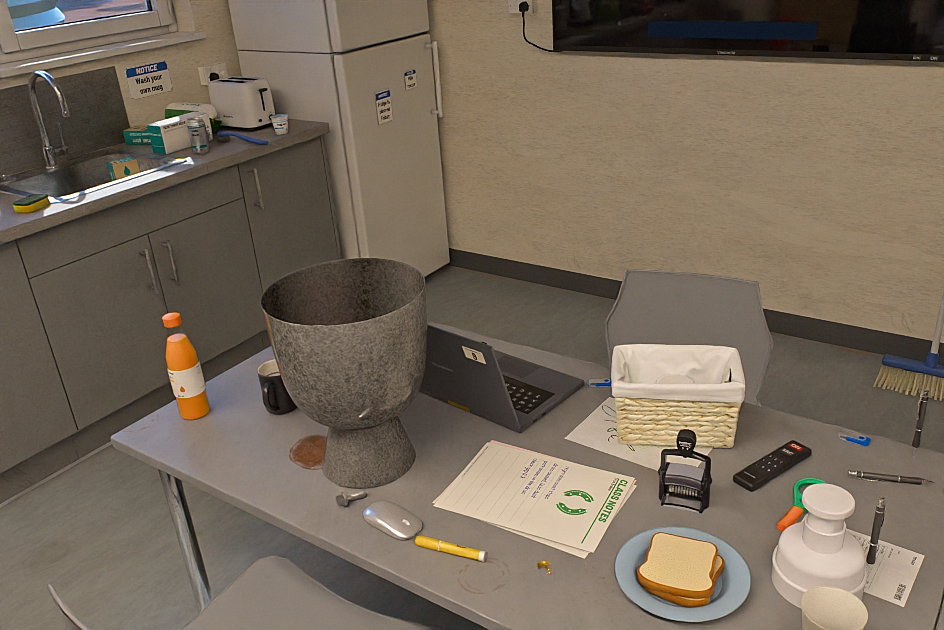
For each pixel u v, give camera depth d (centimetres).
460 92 391.0
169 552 251.1
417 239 405.0
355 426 144.8
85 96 326.5
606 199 368.5
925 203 294.6
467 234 423.2
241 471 160.7
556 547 135.3
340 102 350.2
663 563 125.6
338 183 370.2
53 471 290.7
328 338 133.5
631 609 122.4
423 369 148.1
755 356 209.3
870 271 314.9
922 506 137.8
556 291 399.8
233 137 338.4
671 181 347.2
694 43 311.4
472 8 369.3
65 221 265.2
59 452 291.1
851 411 291.8
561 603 124.5
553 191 382.9
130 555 251.2
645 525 138.6
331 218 369.0
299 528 144.5
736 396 149.1
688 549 127.8
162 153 321.0
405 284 155.7
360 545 139.2
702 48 310.4
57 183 311.6
